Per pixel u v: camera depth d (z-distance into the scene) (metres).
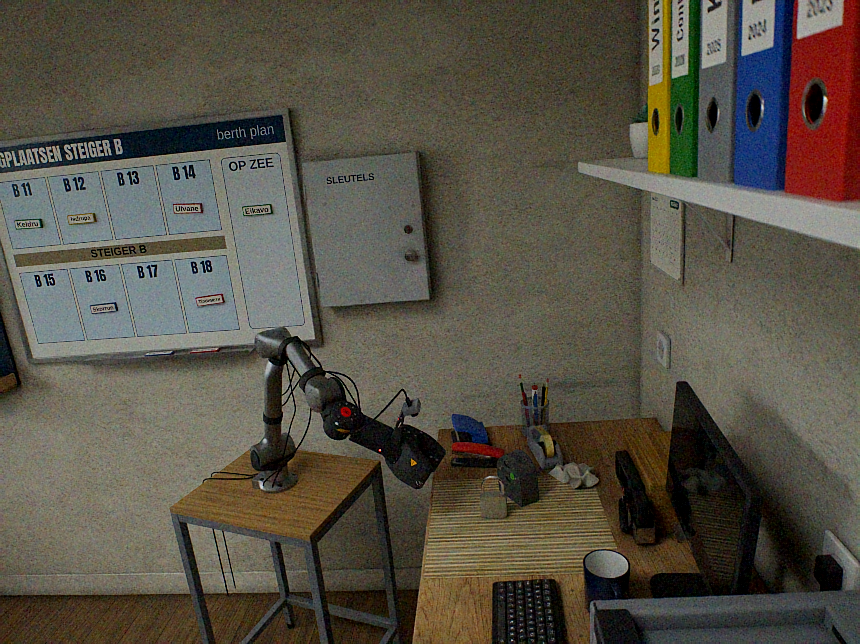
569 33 1.721
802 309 0.936
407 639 2.047
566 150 1.811
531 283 1.931
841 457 0.853
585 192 1.841
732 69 0.537
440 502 1.490
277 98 1.828
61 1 1.791
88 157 1.901
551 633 1.030
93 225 1.962
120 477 2.243
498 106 1.790
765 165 0.484
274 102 1.832
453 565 1.260
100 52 1.825
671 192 0.680
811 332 0.914
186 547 1.672
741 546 0.820
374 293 1.886
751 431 1.154
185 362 2.093
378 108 1.816
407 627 2.100
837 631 0.750
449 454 1.721
